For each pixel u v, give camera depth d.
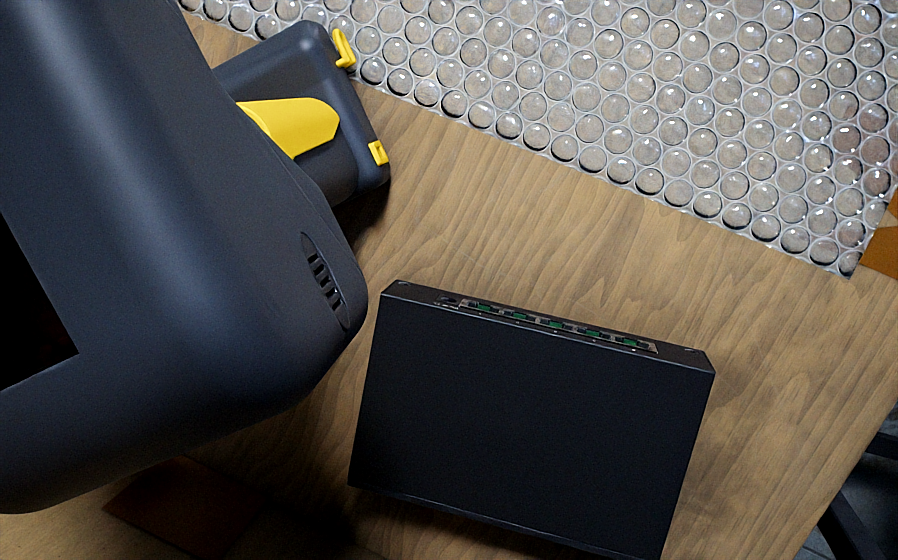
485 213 0.297
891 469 1.059
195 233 0.119
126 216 0.115
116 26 0.118
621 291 0.295
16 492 0.138
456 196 0.298
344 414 0.326
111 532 0.283
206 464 0.343
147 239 0.116
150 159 0.116
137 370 0.121
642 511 0.285
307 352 0.136
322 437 0.330
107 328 0.120
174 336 0.118
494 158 0.292
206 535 0.301
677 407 0.274
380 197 0.303
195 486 0.326
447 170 0.296
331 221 0.172
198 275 0.118
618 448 0.281
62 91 0.111
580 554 0.321
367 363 0.319
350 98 0.278
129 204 0.115
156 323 0.118
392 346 0.288
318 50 0.269
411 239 0.305
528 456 0.288
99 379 0.123
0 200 0.117
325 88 0.271
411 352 0.287
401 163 0.299
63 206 0.115
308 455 0.333
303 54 0.267
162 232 0.116
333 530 0.339
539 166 0.290
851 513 0.685
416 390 0.290
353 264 0.175
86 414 0.126
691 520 0.310
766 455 0.299
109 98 0.114
